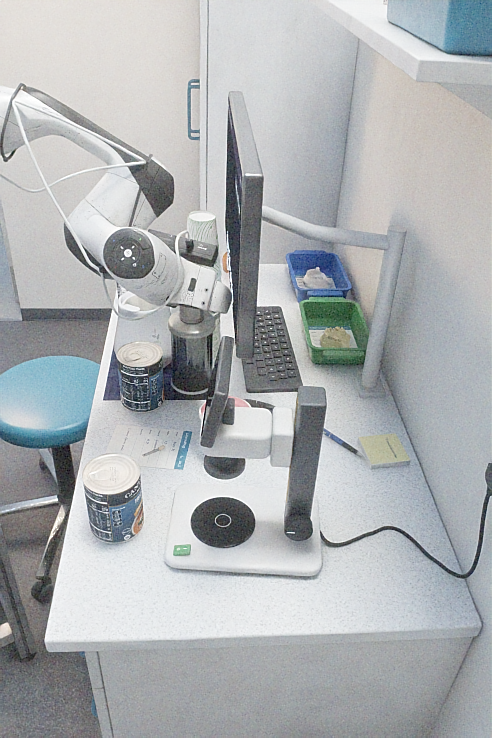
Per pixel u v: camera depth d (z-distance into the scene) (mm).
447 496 1053
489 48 560
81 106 2435
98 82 2389
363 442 1204
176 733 1058
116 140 908
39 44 2299
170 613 906
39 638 1676
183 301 1001
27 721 1499
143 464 1146
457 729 1003
